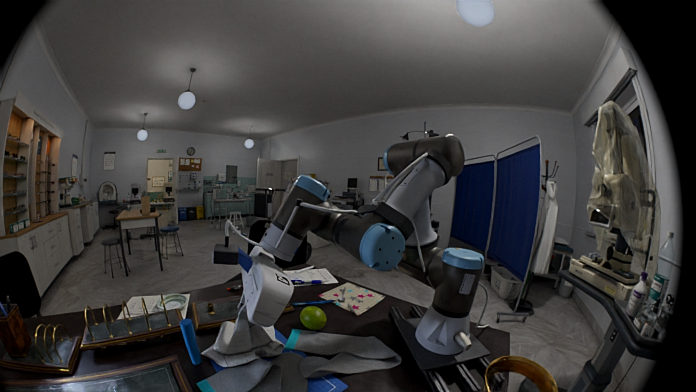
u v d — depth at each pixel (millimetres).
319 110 4747
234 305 534
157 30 1288
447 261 369
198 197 6724
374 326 512
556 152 2106
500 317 1605
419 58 2151
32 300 347
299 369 349
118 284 1728
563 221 2168
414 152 361
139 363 269
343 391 306
